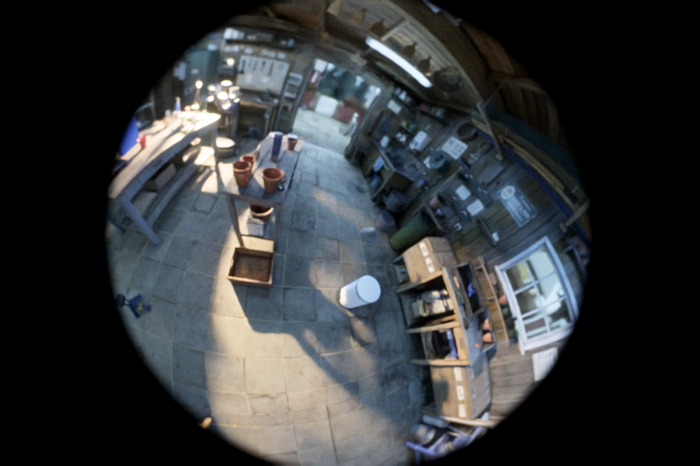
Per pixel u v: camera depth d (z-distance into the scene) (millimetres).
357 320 1422
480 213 1422
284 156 1200
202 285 864
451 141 1841
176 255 814
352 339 1265
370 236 2270
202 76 910
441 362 966
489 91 634
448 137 1892
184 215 1033
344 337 1247
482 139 1329
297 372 855
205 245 1057
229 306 918
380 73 1926
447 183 1936
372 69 1847
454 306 1100
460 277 1183
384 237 2483
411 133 2780
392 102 2504
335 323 1304
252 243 1363
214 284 939
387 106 2595
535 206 759
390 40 852
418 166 2526
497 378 587
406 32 588
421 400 964
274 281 1273
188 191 1174
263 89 1737
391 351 1328
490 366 746
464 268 1449
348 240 2055
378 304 1660
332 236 1958
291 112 2484
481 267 1312
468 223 1573
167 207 913
